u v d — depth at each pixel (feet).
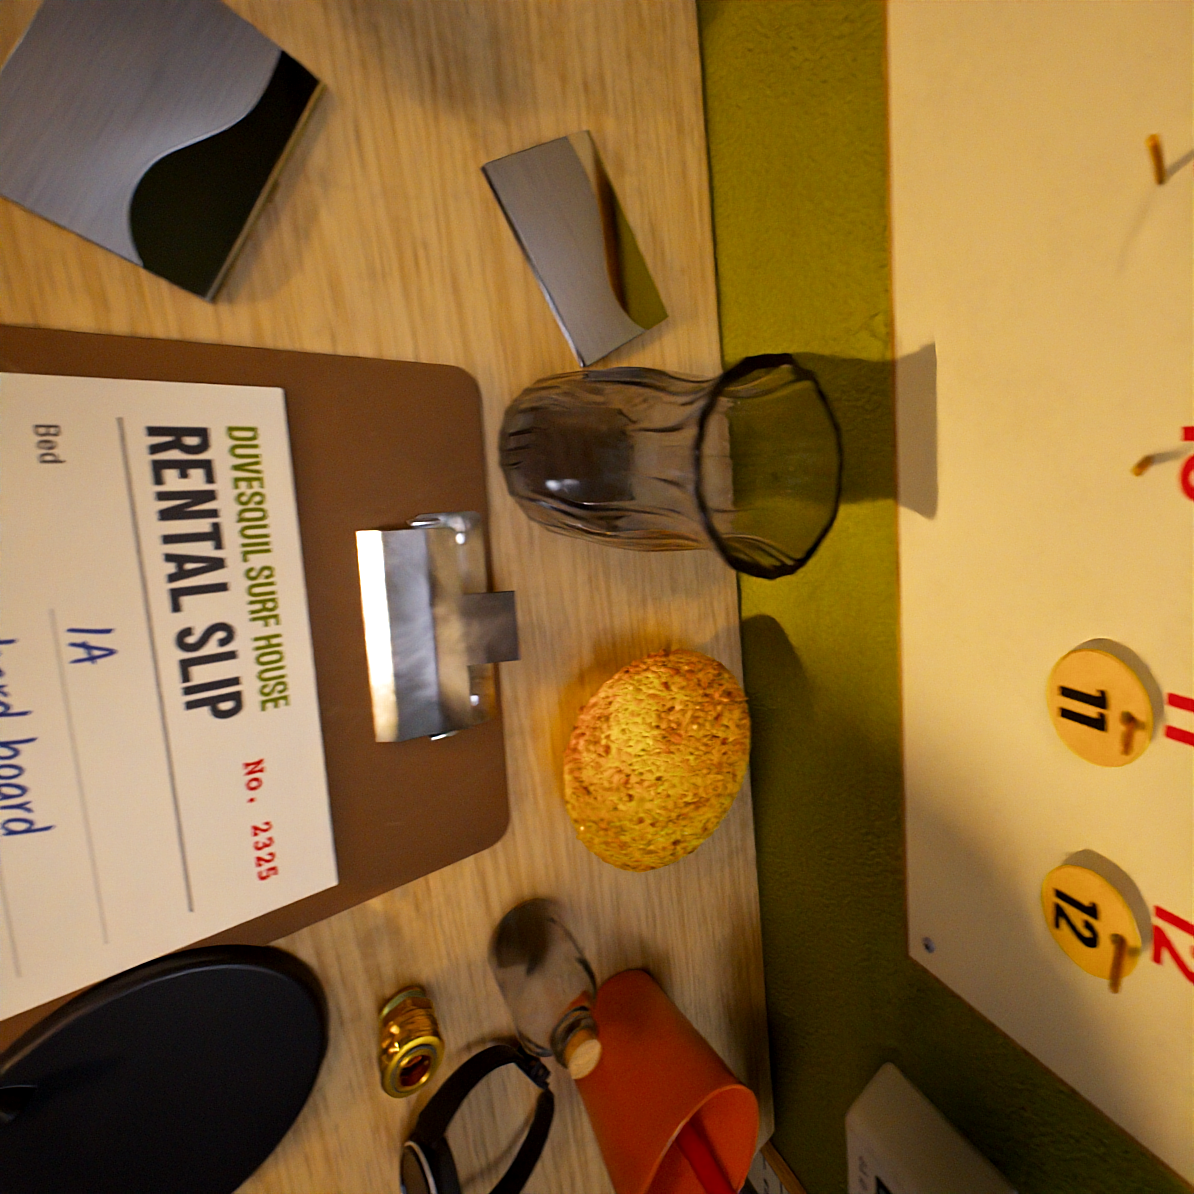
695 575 1.343
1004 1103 1.048
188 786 0.783
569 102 1.064
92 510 0.705
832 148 1.024
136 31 0.696
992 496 0.836
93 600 0.712
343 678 0.895
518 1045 1.145
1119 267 0.672
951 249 0.828
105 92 0.684
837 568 1.171
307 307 0.838
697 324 1.291
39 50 0.650
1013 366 0.784
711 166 1.286
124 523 0.724
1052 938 0.868
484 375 1.004
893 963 1.219
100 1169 0.747
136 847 0.754
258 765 0.830
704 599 1.366
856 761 1.214
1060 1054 0.887
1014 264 0.763
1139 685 0.678
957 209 0.812
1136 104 0.636
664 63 1.185
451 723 0.965
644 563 1.249
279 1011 0.858
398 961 0.988
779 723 1.404
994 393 0.810
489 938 1.089
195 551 0.769
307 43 0.814
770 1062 1.668
